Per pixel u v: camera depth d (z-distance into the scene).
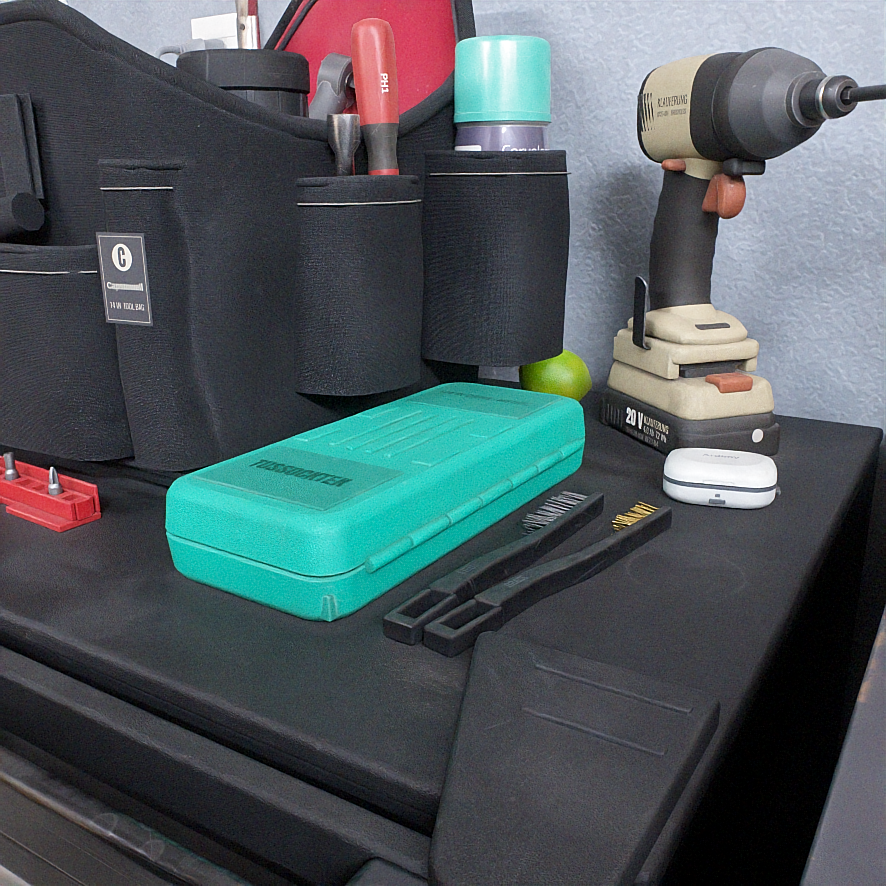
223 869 0.251
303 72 0.518
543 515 0.468
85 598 0.398
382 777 0.283
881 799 0.207
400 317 0.515
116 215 0.449
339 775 0.294
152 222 0.444
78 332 0.478
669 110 0.553
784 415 0.727
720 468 0.491
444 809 0.245
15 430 0.521
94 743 0.326
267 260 0.476
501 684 0.305
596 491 0.526
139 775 0.315
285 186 0.475
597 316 0.792
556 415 0.518
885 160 0.642
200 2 0.942
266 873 0.287
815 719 0.547
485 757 0.267
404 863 0.252
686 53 0.696
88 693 0.335
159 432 0.476
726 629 0.366
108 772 0.326
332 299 0.491
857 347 0.684
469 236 0.563
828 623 0.527
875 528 0.711
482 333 0.578
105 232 0.452
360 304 0.492
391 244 0.499
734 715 0.310
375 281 0.495
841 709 0.708
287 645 0.357
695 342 0.576
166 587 0.408
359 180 0.475
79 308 0.475
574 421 0.534
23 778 0.290
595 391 0.812
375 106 0.494
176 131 0.446
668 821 0.258
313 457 0.435
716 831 0.314
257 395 0.496
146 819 0.312
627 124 0.735
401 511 0.393
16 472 0.516
